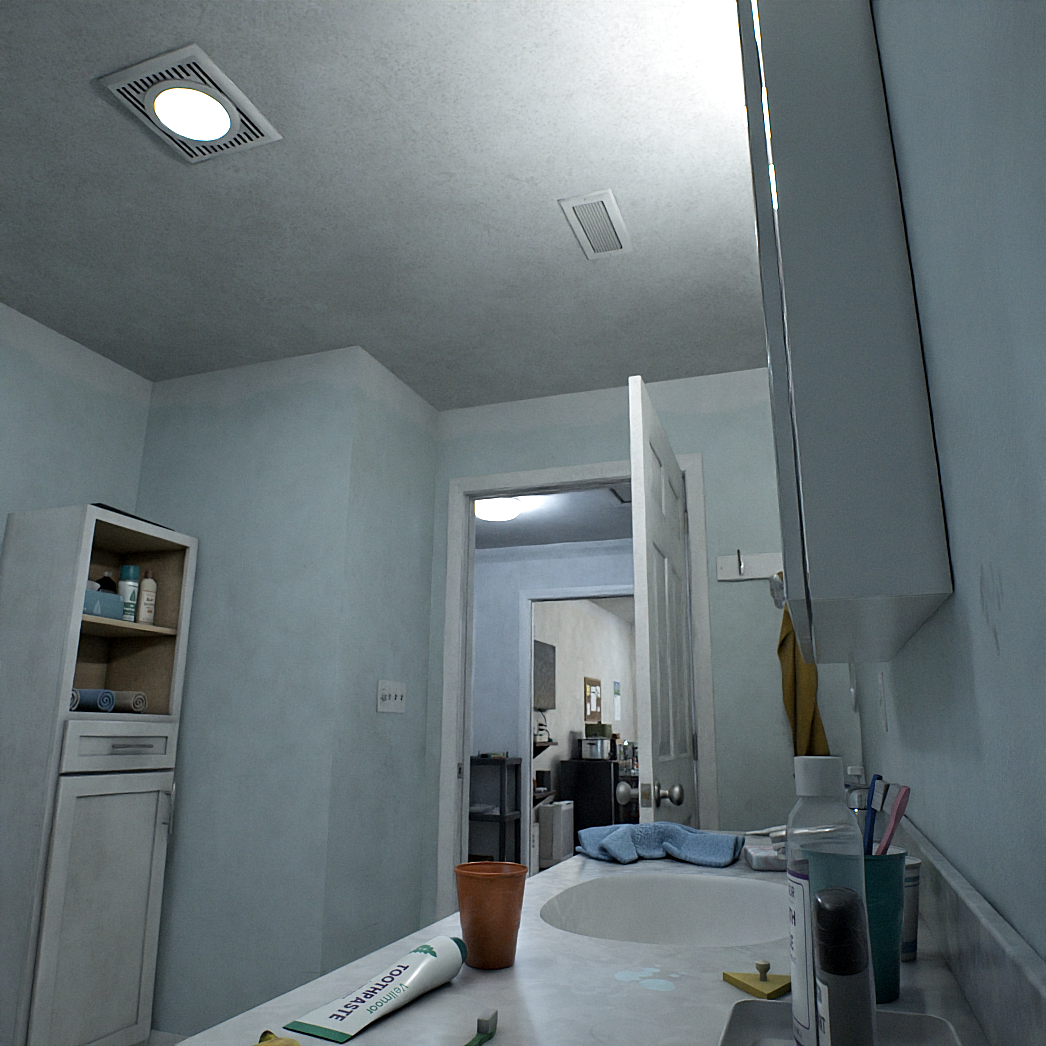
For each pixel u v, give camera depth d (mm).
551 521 5394
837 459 762
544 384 3271
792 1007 529
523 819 5705
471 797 5880
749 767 2770
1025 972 440
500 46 1641
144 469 3168
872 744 2084
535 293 2589
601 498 4855
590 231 2257
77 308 2687
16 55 1650
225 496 2991
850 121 840
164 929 2639
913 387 753
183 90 1730
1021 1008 451
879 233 800
